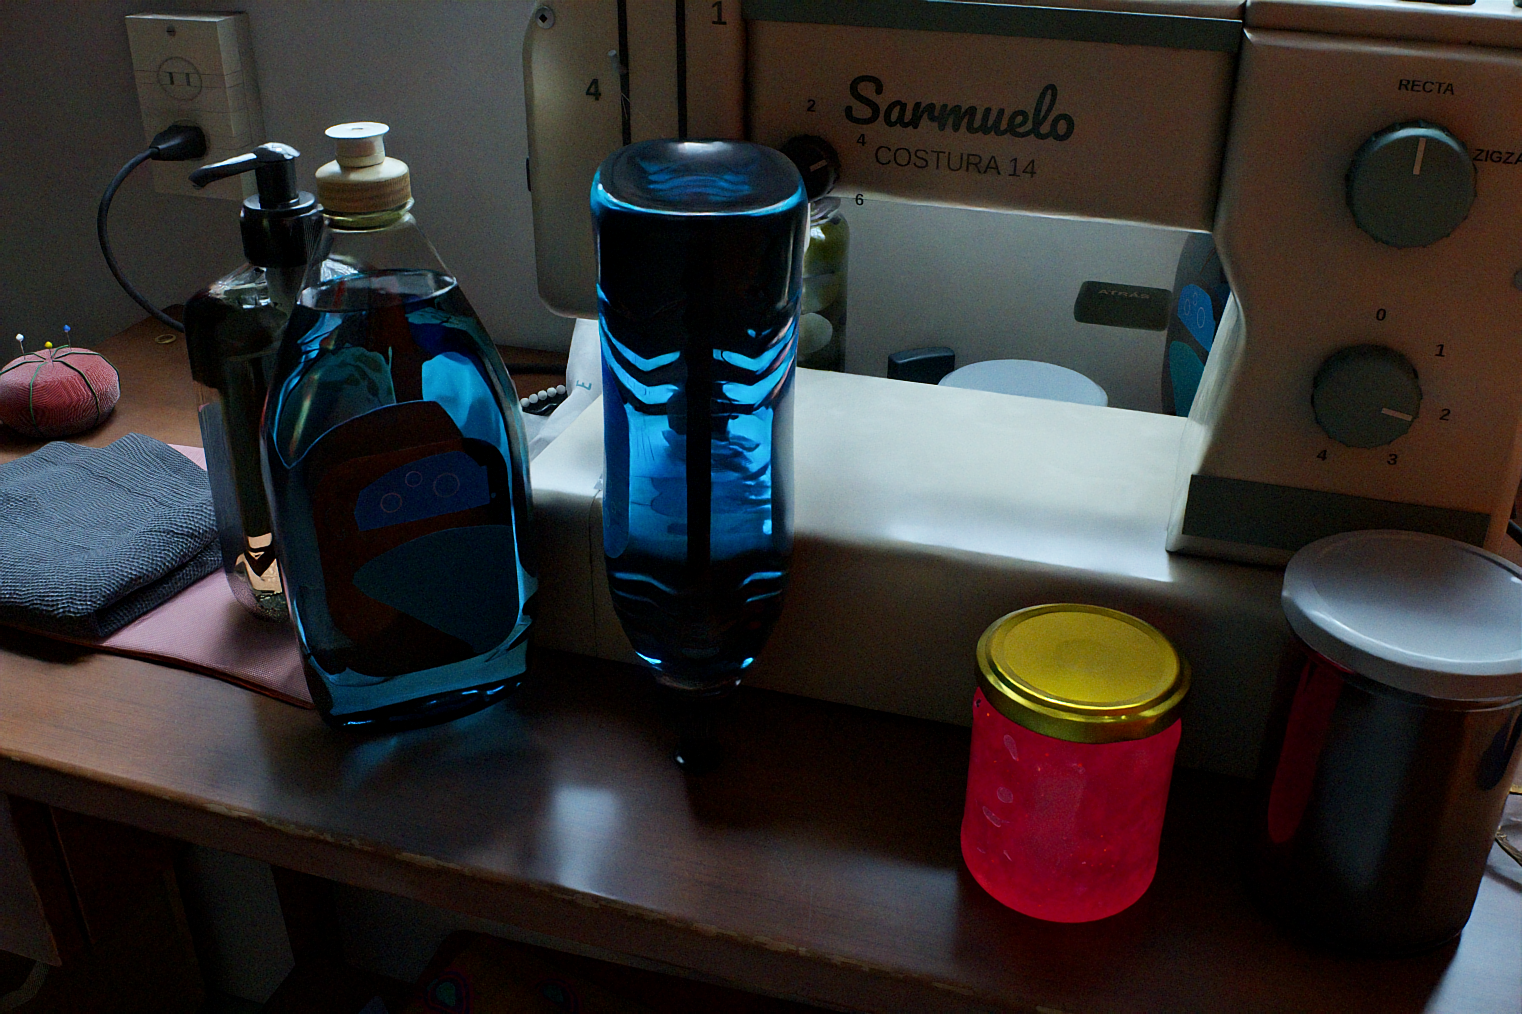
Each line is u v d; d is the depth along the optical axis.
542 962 0.848
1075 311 0.492
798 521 0.565
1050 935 0.477
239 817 0.529
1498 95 0.434
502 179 0.904
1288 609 0.442
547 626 0.612
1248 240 0.478
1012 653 0.463
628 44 0.512
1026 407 0.660
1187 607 0.519
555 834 0.520
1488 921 0.481
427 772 0.550
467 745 0.565
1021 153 0.496
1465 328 0.469
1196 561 0.539
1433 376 0.479
